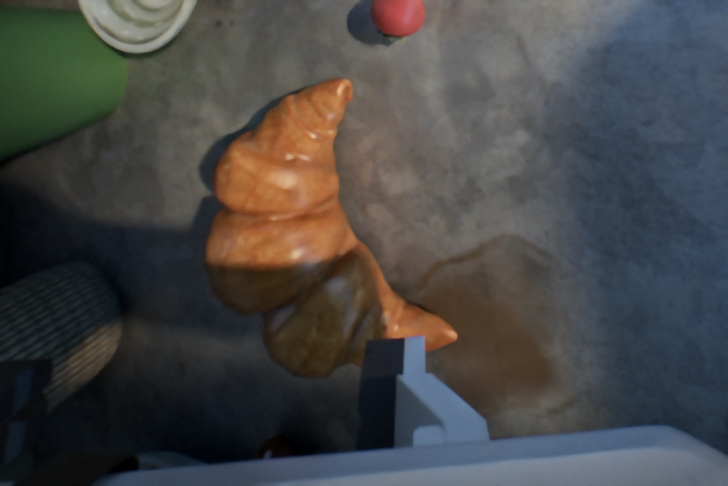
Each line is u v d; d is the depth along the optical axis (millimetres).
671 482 63
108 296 281
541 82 190
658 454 68
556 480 63
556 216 190
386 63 215
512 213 196
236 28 246
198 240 262
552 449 69
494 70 196
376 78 217
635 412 182
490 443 70
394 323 193
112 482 62
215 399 262
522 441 71
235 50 246
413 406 92
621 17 178
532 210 193
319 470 64
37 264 316
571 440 71
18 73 222
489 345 201
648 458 67
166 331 274
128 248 283
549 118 189
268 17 238
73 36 253
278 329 183
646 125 176
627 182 179
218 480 63
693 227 172
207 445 266
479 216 202
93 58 258
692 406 175
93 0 255
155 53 268
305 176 194
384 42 215
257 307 183
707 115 169
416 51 209
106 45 268
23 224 320
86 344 263
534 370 195
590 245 185
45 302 259
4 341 237
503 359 199
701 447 70
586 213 185
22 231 321
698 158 170
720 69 167
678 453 68
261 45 240
